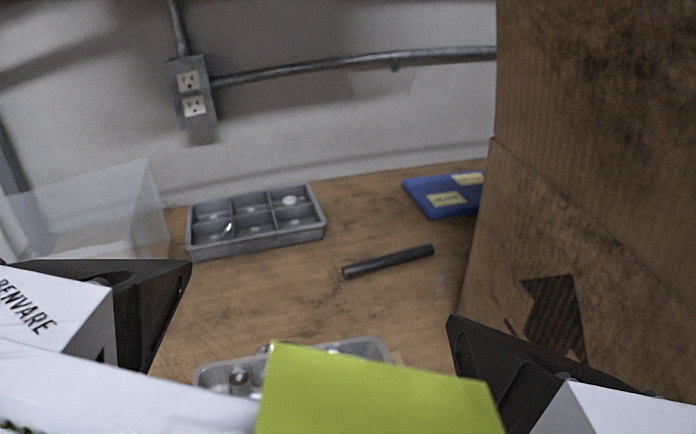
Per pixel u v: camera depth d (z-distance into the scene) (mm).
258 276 562
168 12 553
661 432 54
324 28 574
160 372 469
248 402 55
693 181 122
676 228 139
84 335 68
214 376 353
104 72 606
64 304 71
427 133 687
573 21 163
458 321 121
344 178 722
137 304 95
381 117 669
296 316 493
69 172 714
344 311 483
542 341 272
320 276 537
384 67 613
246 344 476
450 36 573
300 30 576
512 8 209
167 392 55
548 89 206
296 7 553
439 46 585
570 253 227
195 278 585
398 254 515
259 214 633
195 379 342
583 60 167
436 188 620
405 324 449
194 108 609
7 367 55
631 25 128
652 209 152
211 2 546
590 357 219
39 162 696
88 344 70
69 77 605
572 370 79
